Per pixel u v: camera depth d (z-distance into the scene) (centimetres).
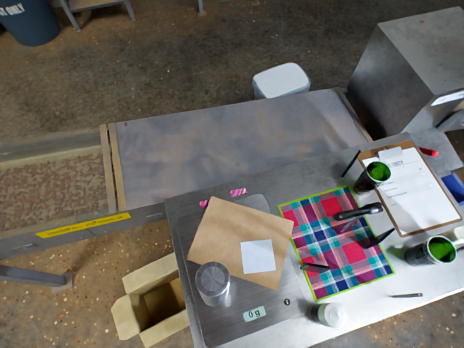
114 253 169.7
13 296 159.1
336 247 85.4
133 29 260.9
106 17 268.7
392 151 99.0
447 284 80.9
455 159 125.7
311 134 136.6
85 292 159.9
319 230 87.8
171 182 116.2
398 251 85.2
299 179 96.1
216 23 264.3
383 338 149.3
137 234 174.8
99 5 245.8
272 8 273.9
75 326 152.3
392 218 89.4
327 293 79.7
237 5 276.2
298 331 75.8
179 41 253.4
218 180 119.1
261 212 86.8
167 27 262.0
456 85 105.1
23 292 160.0
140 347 147.8
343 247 85.4
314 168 98.0
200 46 250.4
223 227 84.5
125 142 122.9
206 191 94.2
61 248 171.1
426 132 129.6
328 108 146.2
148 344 125.5
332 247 85.4
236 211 86.9
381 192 93.4
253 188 94.7
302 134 136.0
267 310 74.9
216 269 58.7
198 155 123.9
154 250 170.4
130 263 167.0
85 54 246.3
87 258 168.4
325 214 90.1
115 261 167.6
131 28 261.5
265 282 77.7
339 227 88.2
